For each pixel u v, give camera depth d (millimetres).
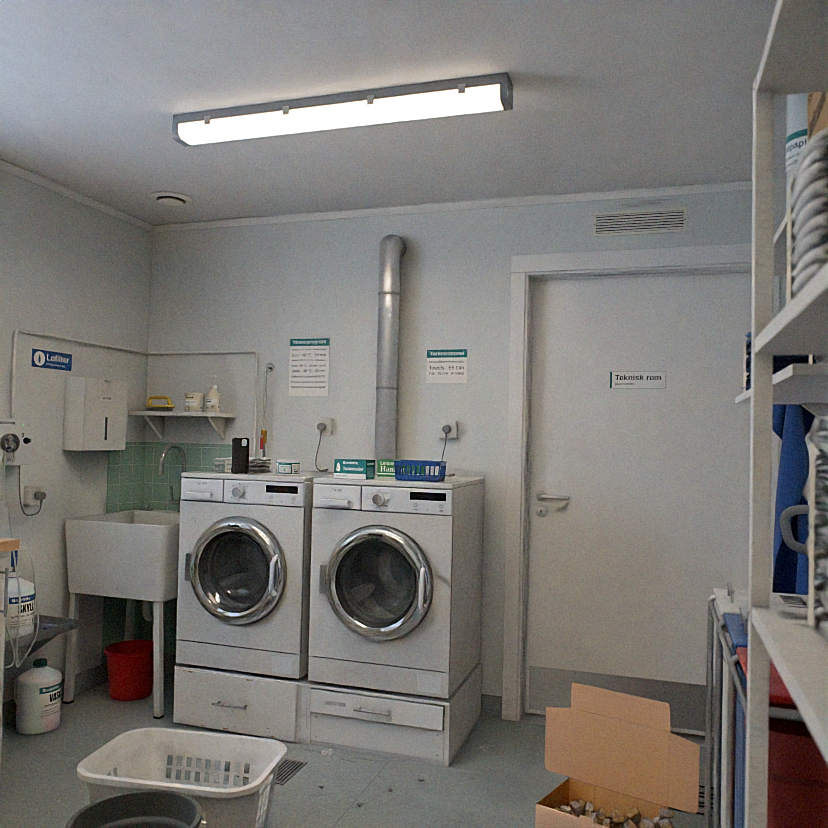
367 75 2353
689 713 3298
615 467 3432
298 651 3136
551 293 3549
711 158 2966
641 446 3401
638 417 3409
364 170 3198
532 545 3534
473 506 3298
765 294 1259
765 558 1244
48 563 3463
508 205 3531
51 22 2080
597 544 3444
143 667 3588
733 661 1619
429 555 2978
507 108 2367
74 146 2994
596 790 2583
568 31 2071
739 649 1589
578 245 3434
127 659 3550
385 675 3018
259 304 3925
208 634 3269
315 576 3124
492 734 3273
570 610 3470
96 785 2205
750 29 2035
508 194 3467
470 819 2532
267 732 3153
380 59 2251
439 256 3635
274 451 3868
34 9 2017
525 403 3480
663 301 3393
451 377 3592
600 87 2395
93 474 3736
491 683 3485
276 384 3878
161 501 4062
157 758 2531
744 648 1597
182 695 3284
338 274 3794
